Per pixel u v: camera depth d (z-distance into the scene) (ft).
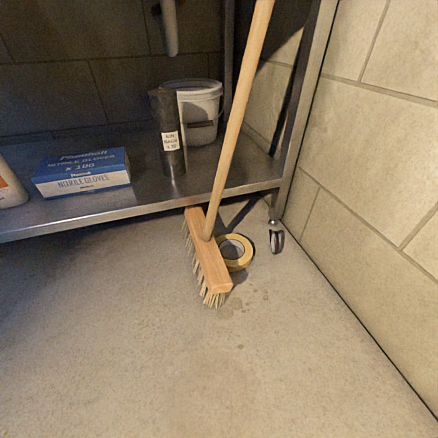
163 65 2.786
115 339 1.653
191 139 2.555
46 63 2.458
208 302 1.857
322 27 1.351
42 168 1.834
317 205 1.915
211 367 1.508
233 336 1.653
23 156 2.525
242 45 2.593
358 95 1.341
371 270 1.519
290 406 1.348
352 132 1.434
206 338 1.646
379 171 1.315
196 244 1.895
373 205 1.400
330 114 1.574
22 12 2.172
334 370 1.481
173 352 1.581
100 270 2.119
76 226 1.747
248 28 2.387
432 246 1.129
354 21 1.269
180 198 1.873
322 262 2.014
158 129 1.813
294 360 1.529
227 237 2.289
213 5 2.557
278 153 2.338
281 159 2.008
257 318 1.749
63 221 1.686
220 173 1.500
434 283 1.157
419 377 1.347
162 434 1.267
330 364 1.507
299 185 2.103
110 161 1.904
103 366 1.524
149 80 2.844
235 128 1.311
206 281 1.667
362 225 1.512
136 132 3.012
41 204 1.841
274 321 1.729
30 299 1.908
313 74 1.522
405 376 1.439
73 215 1.727
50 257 2.249
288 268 2.094
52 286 1.999
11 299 1.912
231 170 2.199
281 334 1.657
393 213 1.287
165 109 1.696
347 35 1.328
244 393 1.399
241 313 1.781
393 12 1.077
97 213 1.740
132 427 1.292
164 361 1.540
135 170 2.236
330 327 1.688
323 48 1.431
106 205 1.814
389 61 1.139
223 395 1.394
